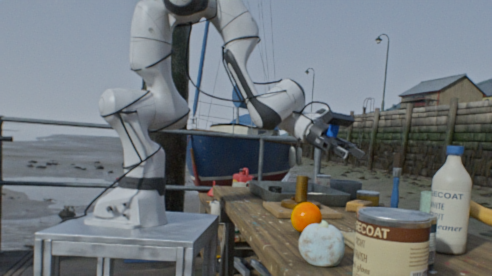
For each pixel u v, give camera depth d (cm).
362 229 62.4
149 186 119.1
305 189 129.4
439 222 91.0
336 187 171.6
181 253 106.0
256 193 163.9
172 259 106.3
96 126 340.8
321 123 125.4
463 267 81.7
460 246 90.6
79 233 107.3
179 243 105.8
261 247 89.2
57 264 109.2
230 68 120.5
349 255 84.3
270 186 165.6
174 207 384.9
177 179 384.5
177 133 359.6
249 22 118.3
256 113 120.0
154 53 115.6
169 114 121.5
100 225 117.1
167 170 376.6
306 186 129.5
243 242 215.0
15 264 308.1
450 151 91.6
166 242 105.8
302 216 96.9
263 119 119.6
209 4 115.9
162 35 116.2
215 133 368.3
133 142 117.0
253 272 276.9
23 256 326.0
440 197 90.8
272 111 119.5
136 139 116.7
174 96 122.0
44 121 330.1
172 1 109.5
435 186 92.2
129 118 114.3
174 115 122.6
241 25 117.2
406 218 61.9
